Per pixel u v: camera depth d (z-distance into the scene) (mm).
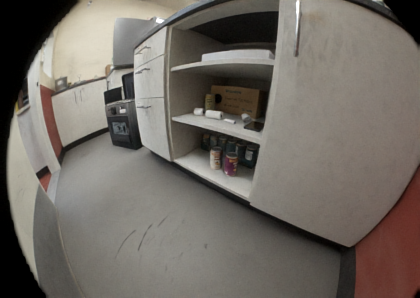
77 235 300
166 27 338
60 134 740
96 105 1149
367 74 140
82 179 614
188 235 494
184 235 491
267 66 320
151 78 539
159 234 470
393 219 179
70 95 689
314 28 155
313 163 328
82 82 790
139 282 279
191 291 304
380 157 196
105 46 885
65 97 625
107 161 860
